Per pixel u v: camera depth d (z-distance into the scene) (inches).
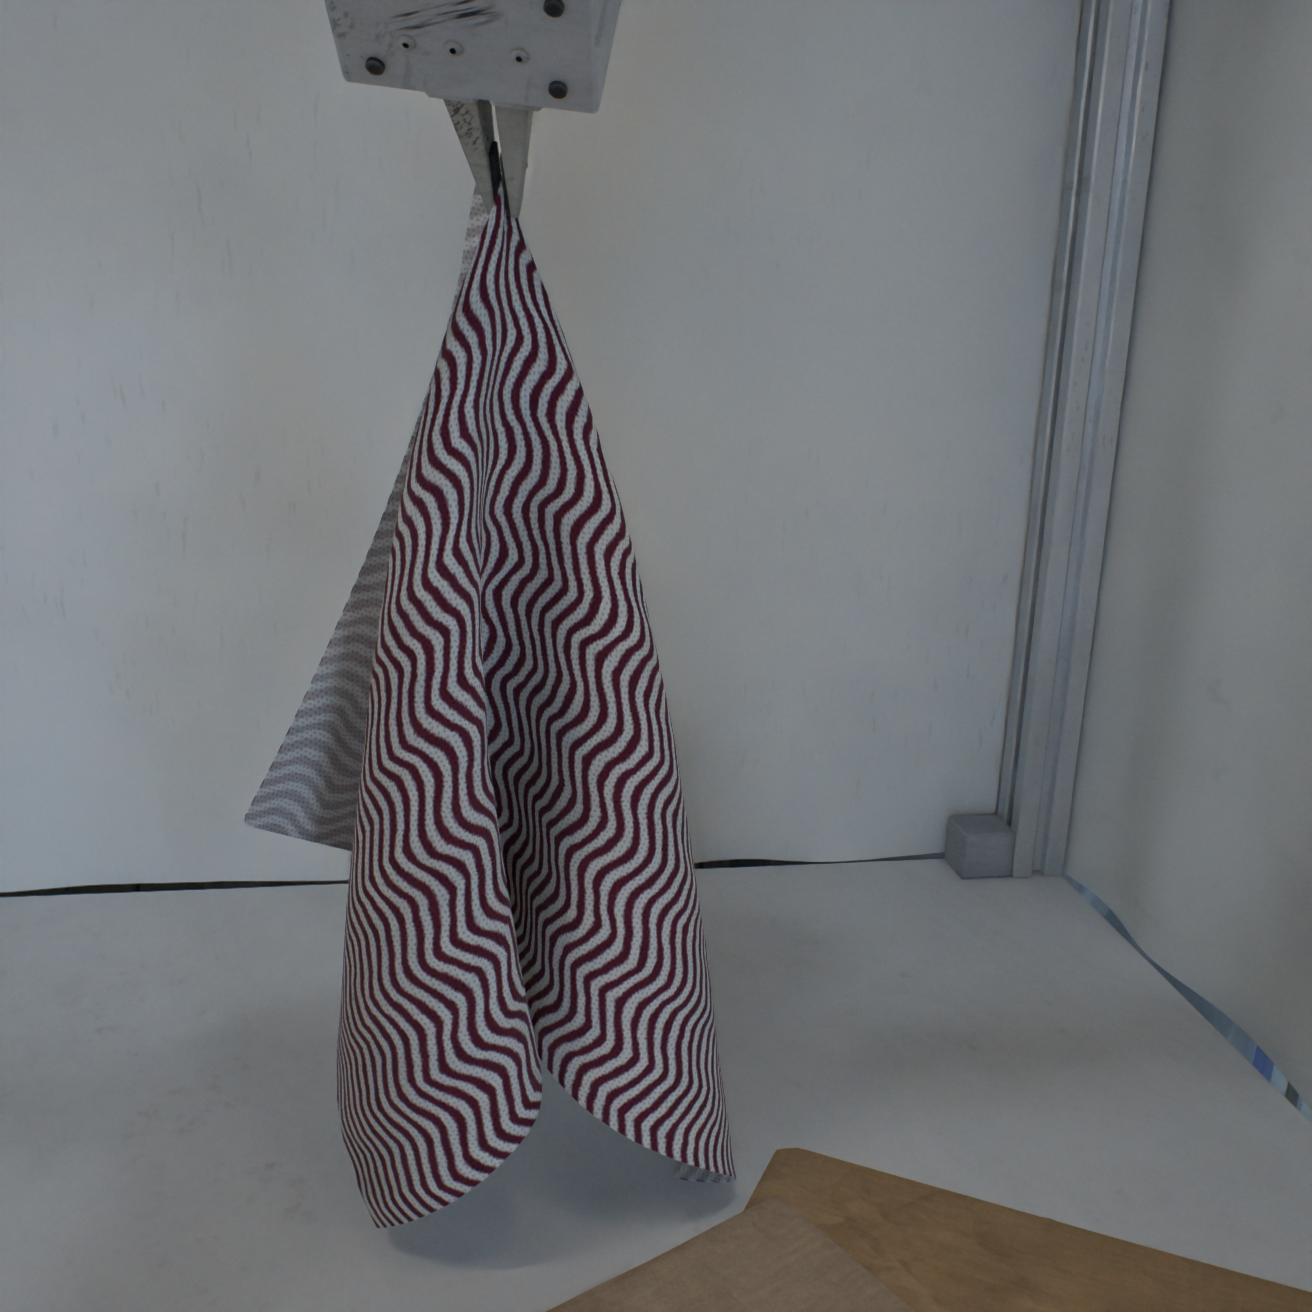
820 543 35.56
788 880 36.98
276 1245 22.52
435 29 15.16
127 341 31.72
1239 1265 22.56
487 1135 20.65
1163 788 32.35
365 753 20.36
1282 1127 26.39
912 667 36.96
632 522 34.60
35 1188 23.74
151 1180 24.05
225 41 30.05
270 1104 26.38
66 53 29.71
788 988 31.27
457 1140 20.53
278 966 31.68
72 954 31.96
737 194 32.57
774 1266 22.21
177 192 30.91
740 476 34.80
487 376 19.41
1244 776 29.47
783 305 33.69
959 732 38.03
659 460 34.16
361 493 33.34
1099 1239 23.06
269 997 30.30
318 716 21.71
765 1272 22.06
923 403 34.76
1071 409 33.61
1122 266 32.72
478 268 19.05
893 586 36.09
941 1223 23.39
